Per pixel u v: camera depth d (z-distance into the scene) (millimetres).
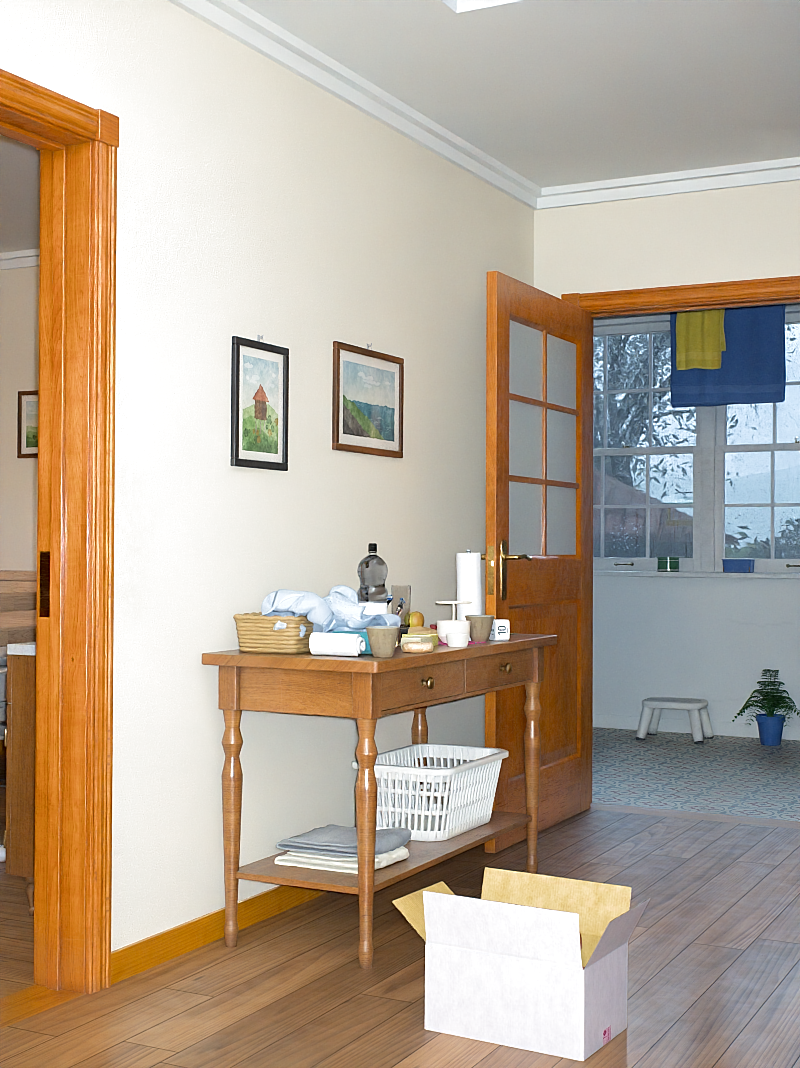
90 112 3363
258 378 4026
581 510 5674
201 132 3799
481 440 5435
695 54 4261
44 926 3420
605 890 3205
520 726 5109
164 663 3646
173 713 3680
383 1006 3280
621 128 5016
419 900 3251
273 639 3745
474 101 4720
